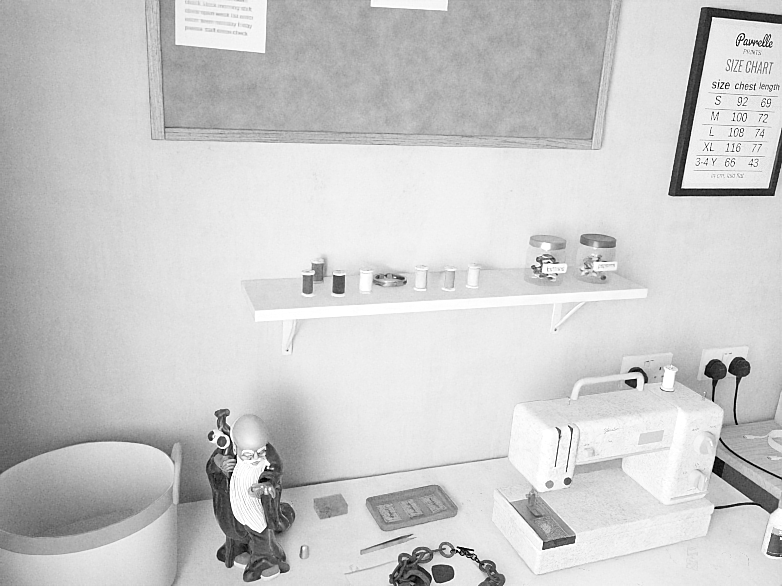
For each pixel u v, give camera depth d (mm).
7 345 1226
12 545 996
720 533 1413
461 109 1355
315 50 1232
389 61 1281
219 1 1157
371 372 1483
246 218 1296
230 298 1332
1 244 1174
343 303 1228
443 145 1357
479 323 1534
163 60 1157
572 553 1263
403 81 1301
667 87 1509
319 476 1519
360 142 1301
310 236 1347
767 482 1614
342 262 1385
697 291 1715
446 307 1286
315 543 1312
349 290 1302
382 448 1550
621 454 1275
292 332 1328
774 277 1786
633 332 1687
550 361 1631
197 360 1348
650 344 1717
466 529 1378
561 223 1526
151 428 1359
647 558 1326
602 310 1636
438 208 1418
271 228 1317
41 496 1210
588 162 1501
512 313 1555
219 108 1209
